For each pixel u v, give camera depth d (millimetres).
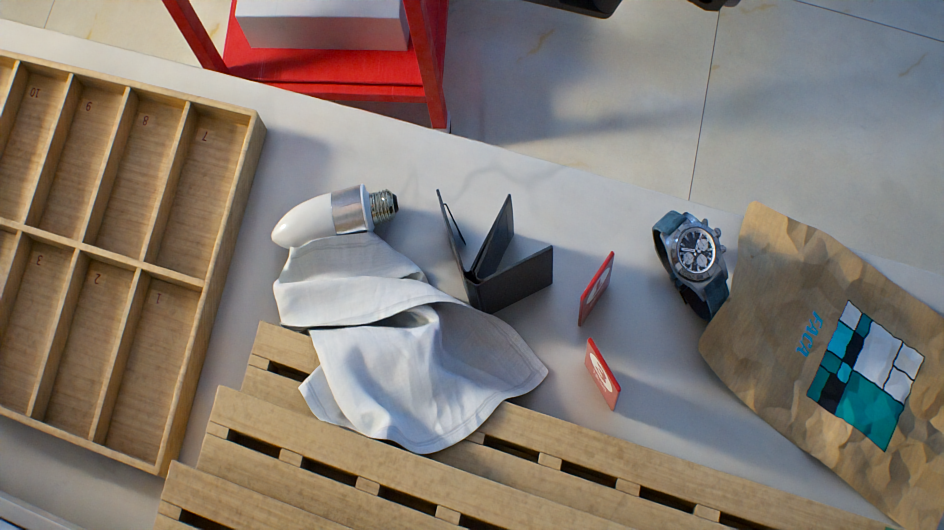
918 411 749
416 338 771
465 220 845
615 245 821
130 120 901
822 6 1834
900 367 759
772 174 1756
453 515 690
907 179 1720
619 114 1827
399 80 1656
